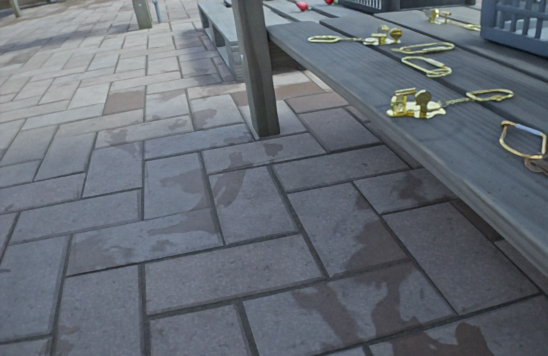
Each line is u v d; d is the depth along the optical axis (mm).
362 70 529
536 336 429
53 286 563
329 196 696
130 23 2428
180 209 702
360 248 583
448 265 537
